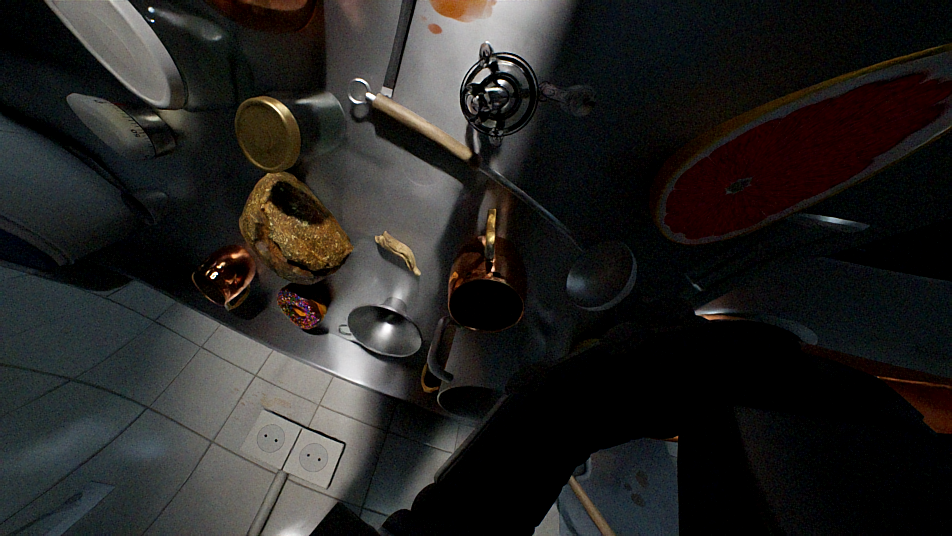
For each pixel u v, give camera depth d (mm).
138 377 402
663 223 192
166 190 393
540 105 202
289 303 463
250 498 350
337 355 552
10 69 311
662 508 517
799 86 161
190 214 423
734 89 164
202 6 206
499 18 166
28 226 335
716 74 161
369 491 415
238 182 346
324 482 378
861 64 156
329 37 199
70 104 256
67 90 306
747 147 147
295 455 391
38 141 352
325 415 483
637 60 163
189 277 554
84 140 359
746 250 218
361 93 232
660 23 152
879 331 388
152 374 414
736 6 146
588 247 287
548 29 163
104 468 321
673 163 166
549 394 62
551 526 438
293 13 167
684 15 149
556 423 64
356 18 185
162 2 213
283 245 301
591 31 159
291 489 380
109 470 320
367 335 452
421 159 270
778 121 139
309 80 230
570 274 290
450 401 375
